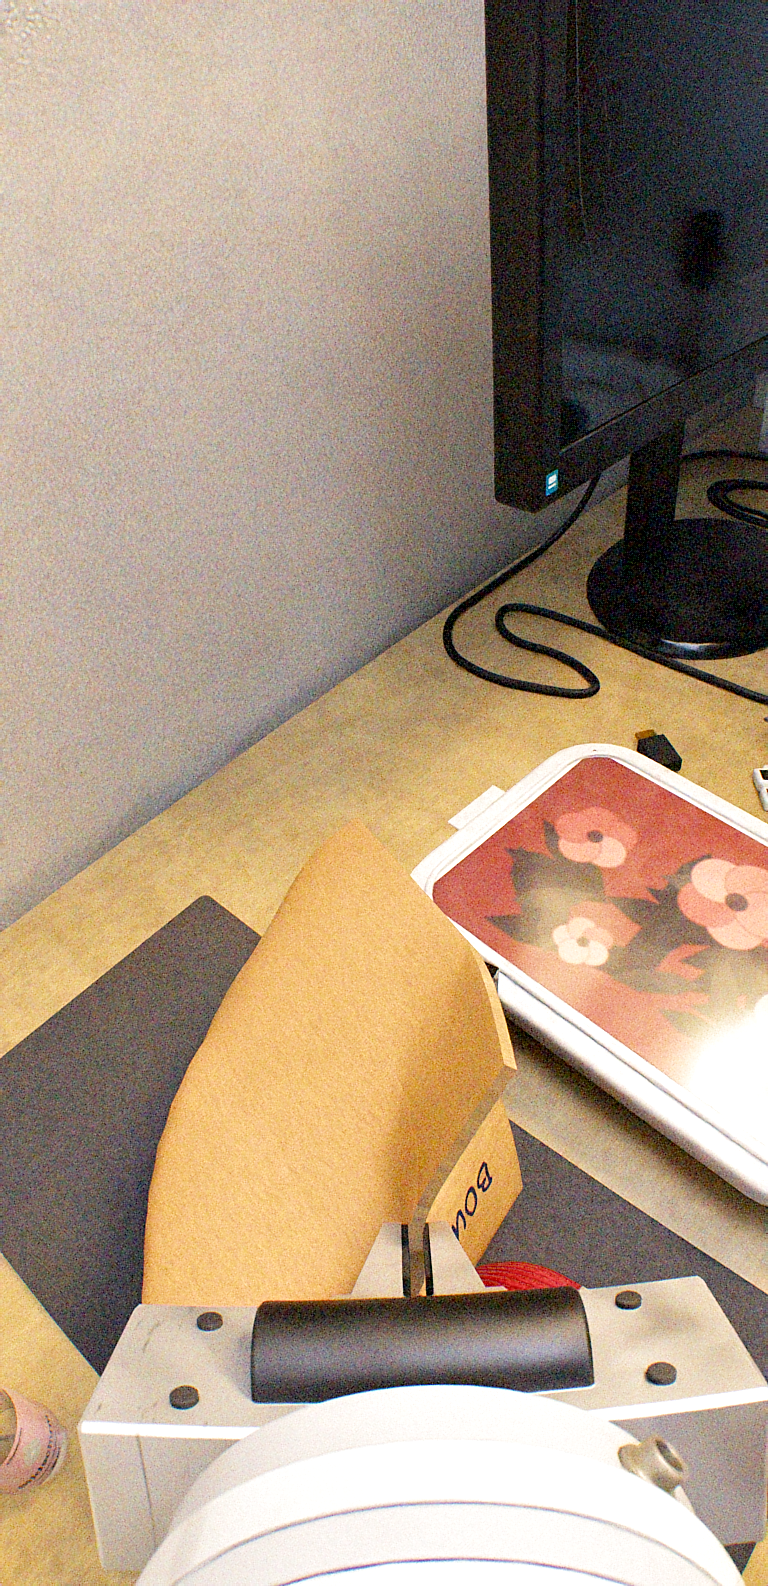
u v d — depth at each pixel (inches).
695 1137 13.88
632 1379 6.09
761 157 18.78
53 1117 16.55
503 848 18.79
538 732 23.90
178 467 19.13
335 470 22.88
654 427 20.27
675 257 17.82
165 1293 10.35
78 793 21.11
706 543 29.50
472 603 28.43
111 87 13.67
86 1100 16.81
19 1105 16.76
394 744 23.98
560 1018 15.79
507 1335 6.30
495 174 13.78
